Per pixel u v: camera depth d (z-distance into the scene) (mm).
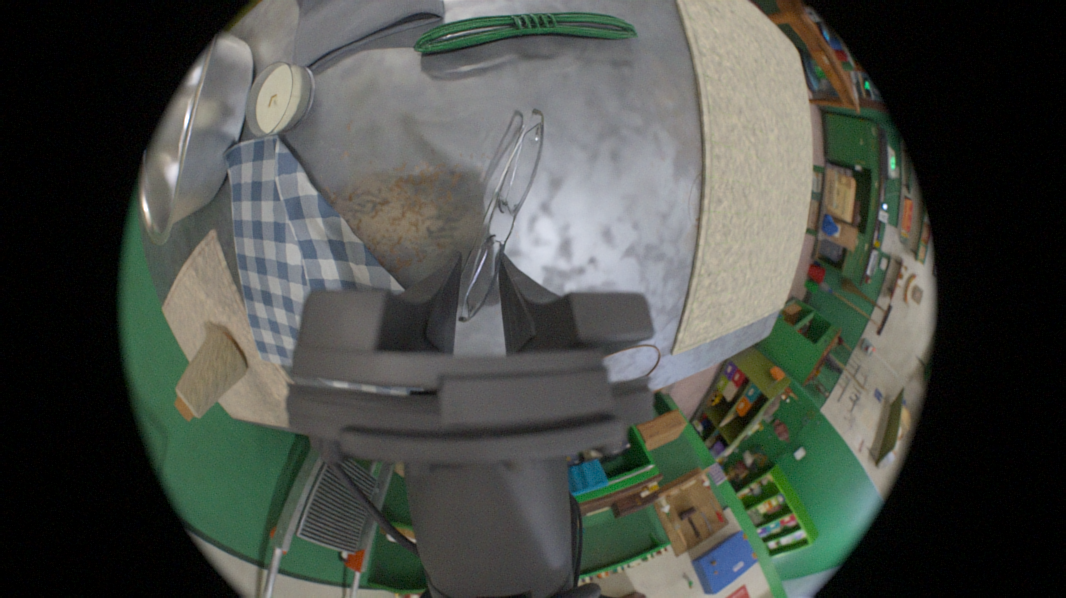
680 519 752
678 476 1011
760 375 1445
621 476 839
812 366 1022
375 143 111
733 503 809
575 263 178
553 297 81
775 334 1507
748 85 97
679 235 179
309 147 96
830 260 1284
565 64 103
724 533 565
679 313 225
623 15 77
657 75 107
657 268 192
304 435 453
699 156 144
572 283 186
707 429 2476
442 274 99
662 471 1077
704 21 64
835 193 544
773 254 208
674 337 243
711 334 252
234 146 57
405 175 126
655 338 236
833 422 637
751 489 1347
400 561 534
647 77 109
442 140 120
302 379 190
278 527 160
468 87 105
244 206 93
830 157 716
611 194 155
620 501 813
